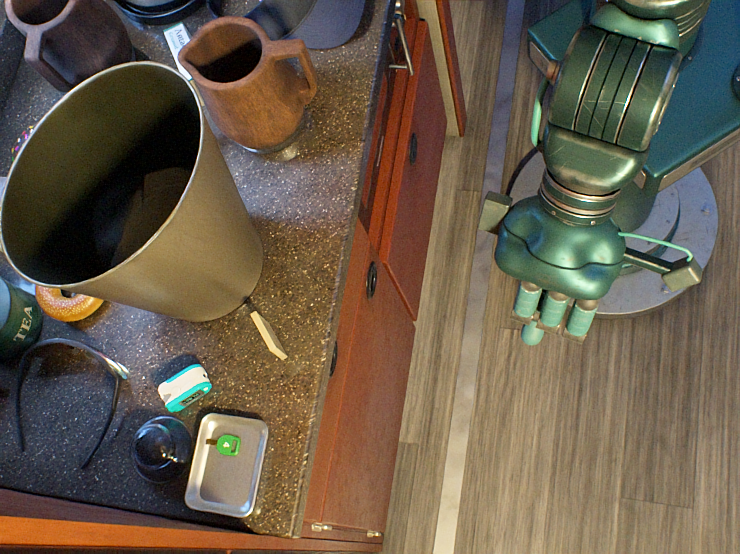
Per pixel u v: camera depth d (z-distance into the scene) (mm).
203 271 969
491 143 2124
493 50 2207
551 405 1898
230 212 974
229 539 930
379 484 1650
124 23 1304
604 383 1892
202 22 1277
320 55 1219
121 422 1101
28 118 1282
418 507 1883
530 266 652
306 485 1051
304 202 1150
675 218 1835
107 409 1110
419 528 1869
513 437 1892
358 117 1176
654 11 553
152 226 1063
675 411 1845
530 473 1861
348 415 1335
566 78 566
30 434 1119
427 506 1880
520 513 1839
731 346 1866
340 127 1176
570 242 638
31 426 1123
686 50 1204
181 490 1057
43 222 944
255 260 1094
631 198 1659
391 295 1576
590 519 1809
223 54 1110
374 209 1524
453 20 2258
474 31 2235
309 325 1094
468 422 1919
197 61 1072
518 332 1964
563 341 1938
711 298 1906
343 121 1178
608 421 1865
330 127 1179
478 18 2245
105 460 1088
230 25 1059
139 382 1113
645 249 1826
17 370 1152
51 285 840
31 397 1136
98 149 990
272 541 1083
